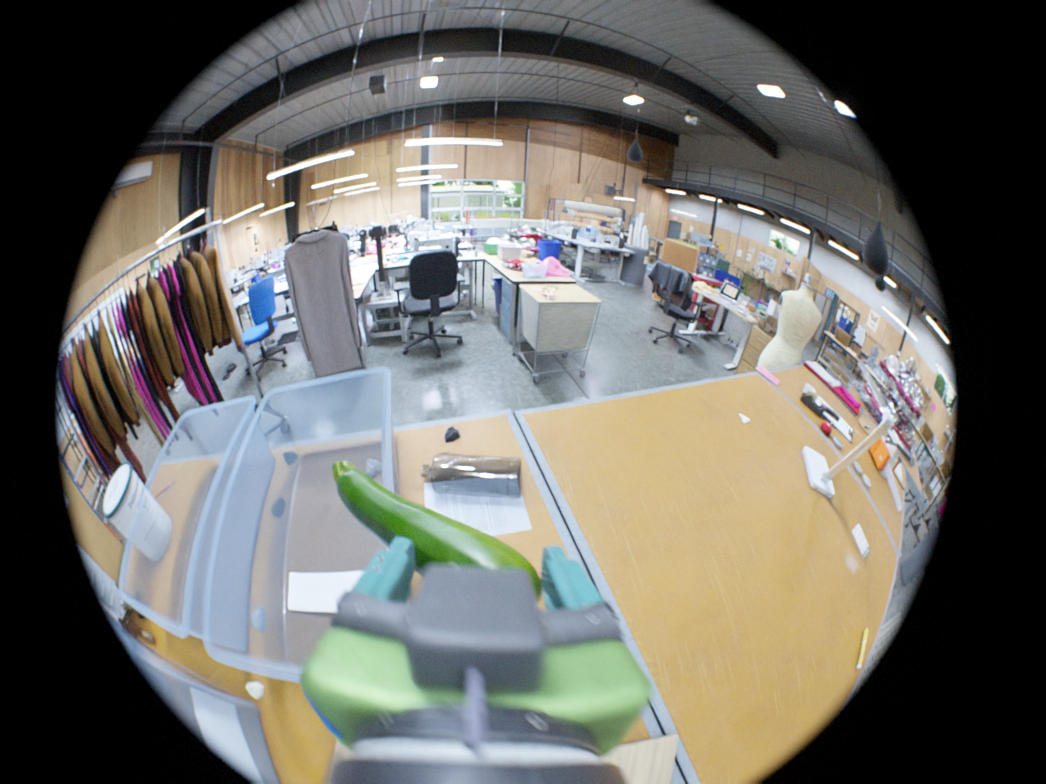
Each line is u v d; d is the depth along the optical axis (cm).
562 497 53.1
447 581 7.0
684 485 54.7
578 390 239.7
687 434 67.5
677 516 48.8
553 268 255.9
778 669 17.5
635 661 5.5
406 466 57.0
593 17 129.8
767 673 18.2
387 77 334.9
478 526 47.7
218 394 114.4
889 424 21.2
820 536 36.9
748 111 284.0
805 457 57.9
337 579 35.9
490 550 16.0
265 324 238.8
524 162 894.6
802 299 106.4
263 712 12.4
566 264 603.9
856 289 351.6
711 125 549.3
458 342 292.0
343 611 6.9
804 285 102.8
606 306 419.6
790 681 13.6
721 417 73.8
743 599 32.3
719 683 21.1
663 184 912.2
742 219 755.2
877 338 306.6
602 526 48.1
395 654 5.6
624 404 76.3
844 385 337.0
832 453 59.4
